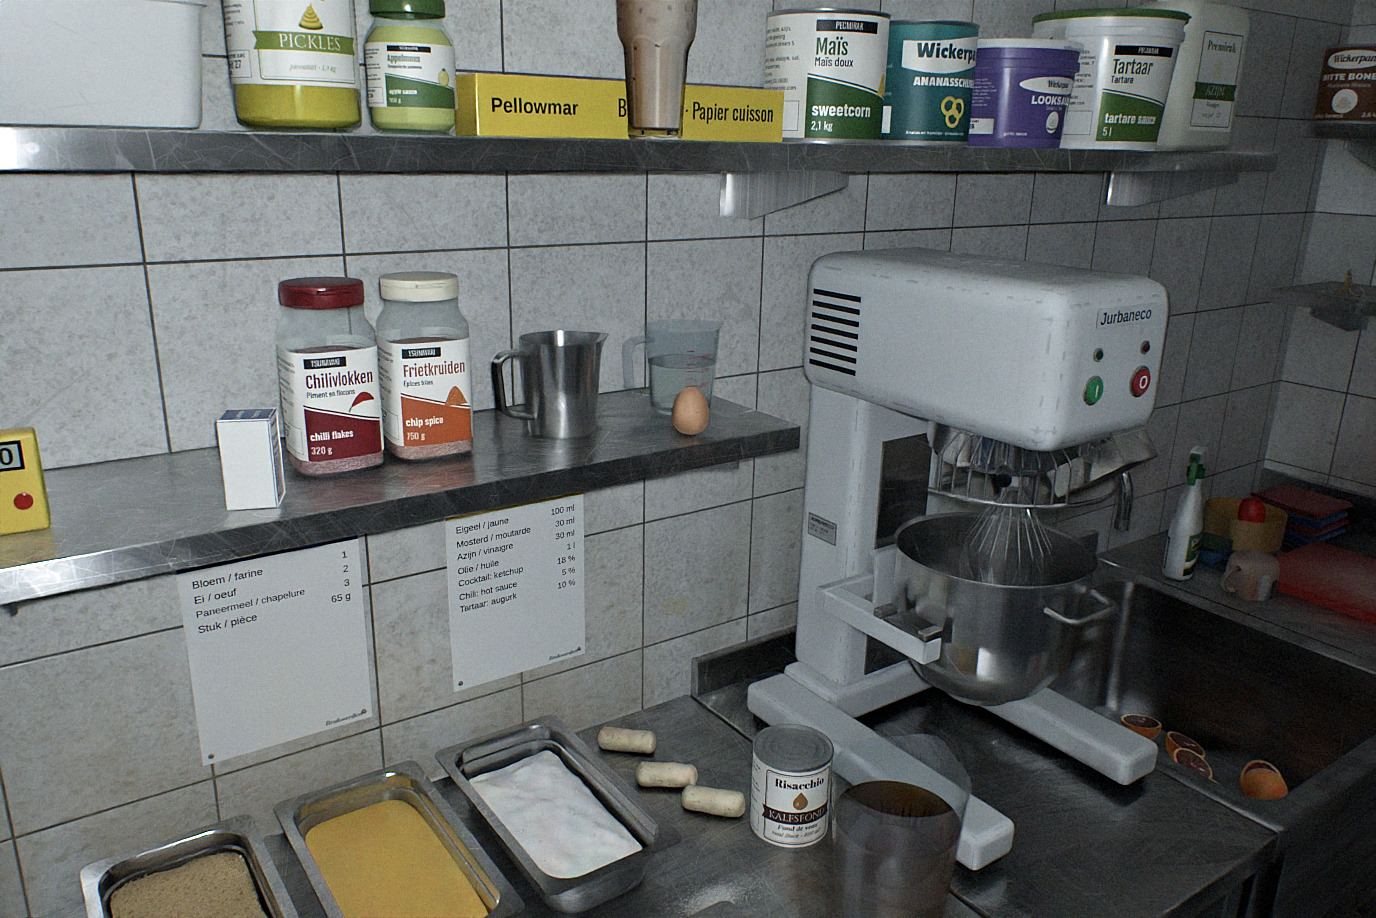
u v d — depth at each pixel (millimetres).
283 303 996
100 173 998
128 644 1124
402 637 1314
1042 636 1260
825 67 1236
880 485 1438
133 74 817
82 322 1021
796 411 1609
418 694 1349
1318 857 1449
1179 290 2150
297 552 1205
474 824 1303
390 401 1071
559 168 991
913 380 1269
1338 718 1793
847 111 1253
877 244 1617
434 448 1087
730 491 1572
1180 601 2007
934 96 1337
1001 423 1171
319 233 1129
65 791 1125
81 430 1045
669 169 1063
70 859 1147
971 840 1209
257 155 836
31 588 822
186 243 1056
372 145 886
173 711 1171
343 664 1275
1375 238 2300
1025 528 1452
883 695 1554
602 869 1132
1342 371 2398
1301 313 2451
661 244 1387
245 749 1230
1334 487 2432
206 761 1206
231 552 905
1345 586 2028
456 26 1157
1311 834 1390
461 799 1351
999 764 1454
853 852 1046
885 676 1551
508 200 1246
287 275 1121
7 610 1048
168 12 817
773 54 1272
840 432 1422
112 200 1009
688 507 1532
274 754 1254
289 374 1002
